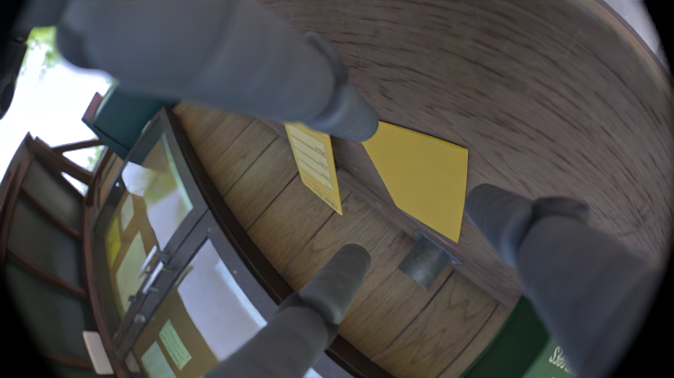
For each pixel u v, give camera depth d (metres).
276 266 0.409
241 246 0.373
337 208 0.267
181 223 0.404
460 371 0.216
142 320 0.297
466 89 0.063
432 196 0.152
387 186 0.219
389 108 0.111
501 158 0.072
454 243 0.208
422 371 0.241
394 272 0.351
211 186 0.516
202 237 0.373
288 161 0.520
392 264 0.359
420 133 0.105
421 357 0.258
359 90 0.118
